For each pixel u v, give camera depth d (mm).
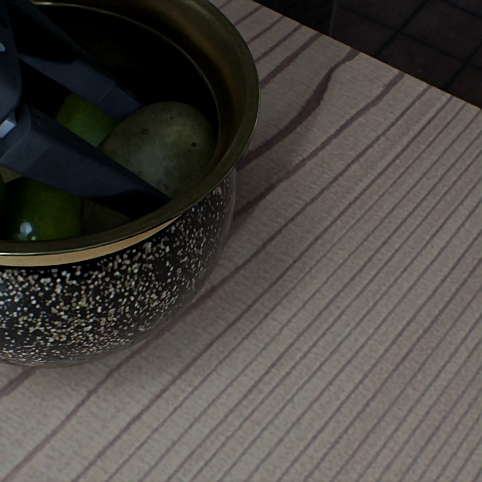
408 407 555
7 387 537
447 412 556
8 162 408
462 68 2097
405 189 656
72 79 503
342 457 532
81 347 479
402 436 544
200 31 512
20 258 433
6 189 527
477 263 624
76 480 509
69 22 555
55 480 508
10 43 414
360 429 544
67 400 536
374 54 2095
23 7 471
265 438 534
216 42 505
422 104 709
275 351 569
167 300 484
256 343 571
